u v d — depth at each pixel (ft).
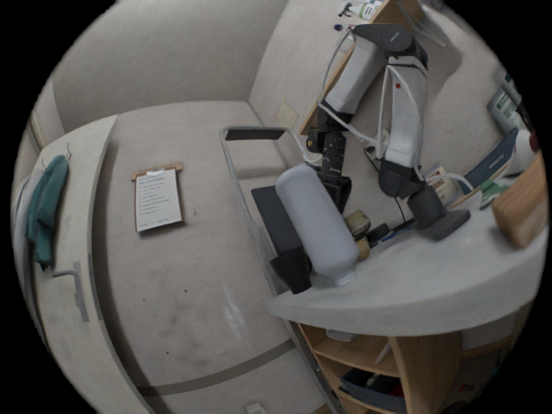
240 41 2.444
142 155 2.258
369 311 0.394
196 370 1.224
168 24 1.137
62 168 0.687
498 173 0.299
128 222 1.727
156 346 1.178
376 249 1.227
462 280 0.182
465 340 0.675
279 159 3.485
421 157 1.295
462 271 0.204
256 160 3.210
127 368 0.758
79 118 1.384
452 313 0.172
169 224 2.004
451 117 0.812
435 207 0.612
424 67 0.383
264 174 3.104
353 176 2.194
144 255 1.664
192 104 3.444
